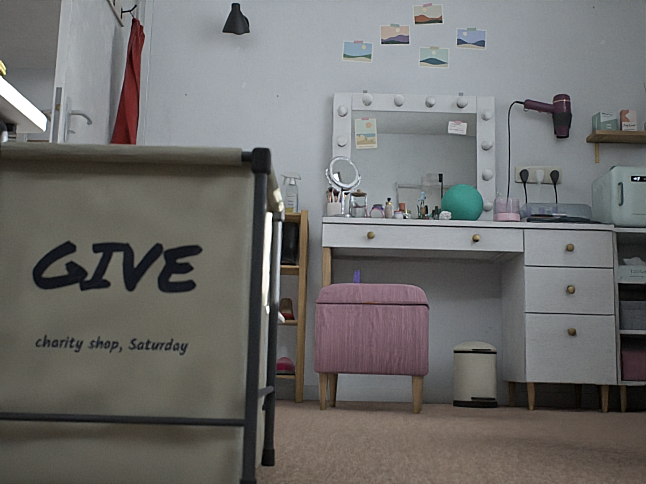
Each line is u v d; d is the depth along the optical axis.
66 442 0.927
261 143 3.674
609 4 3.785
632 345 3.481
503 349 3.462
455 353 3.285
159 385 0.933
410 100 3.650
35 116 1.752
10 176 0.975
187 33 3.762
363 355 2.715
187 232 0.967
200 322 0.949
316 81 3.723
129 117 3.345
